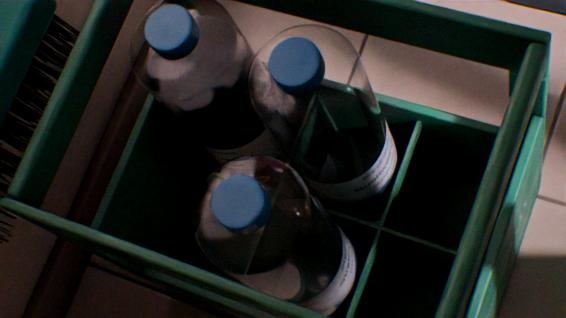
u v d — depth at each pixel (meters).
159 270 0.594
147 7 0.919
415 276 0.831
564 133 0.851
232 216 0.571
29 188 0.609
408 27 0.599
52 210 0.865
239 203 0.573
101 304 0.913
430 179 0.857
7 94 0.640
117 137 0.910
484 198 0.522
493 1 0.911
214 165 0.892
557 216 0.829
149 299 0.902
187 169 0.832
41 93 0.796
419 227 0.845
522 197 0.687
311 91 0.602
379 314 0.829
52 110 0.614
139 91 0.924
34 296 0.869
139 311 0.900
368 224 0.757
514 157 0.546
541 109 0.646
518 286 0.818
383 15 0.596
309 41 0.597
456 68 0.898
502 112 0.872
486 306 0.667
